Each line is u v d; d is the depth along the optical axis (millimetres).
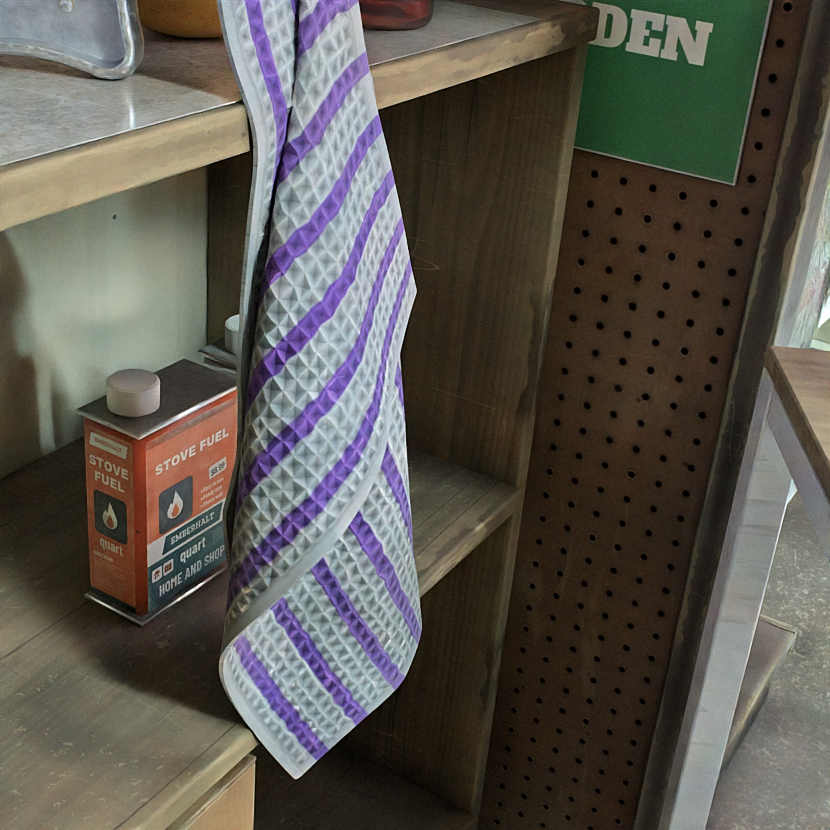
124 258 1107
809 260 1013
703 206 1008
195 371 914
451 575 1188
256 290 681
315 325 670
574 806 1307
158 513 871
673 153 1001
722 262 1016
